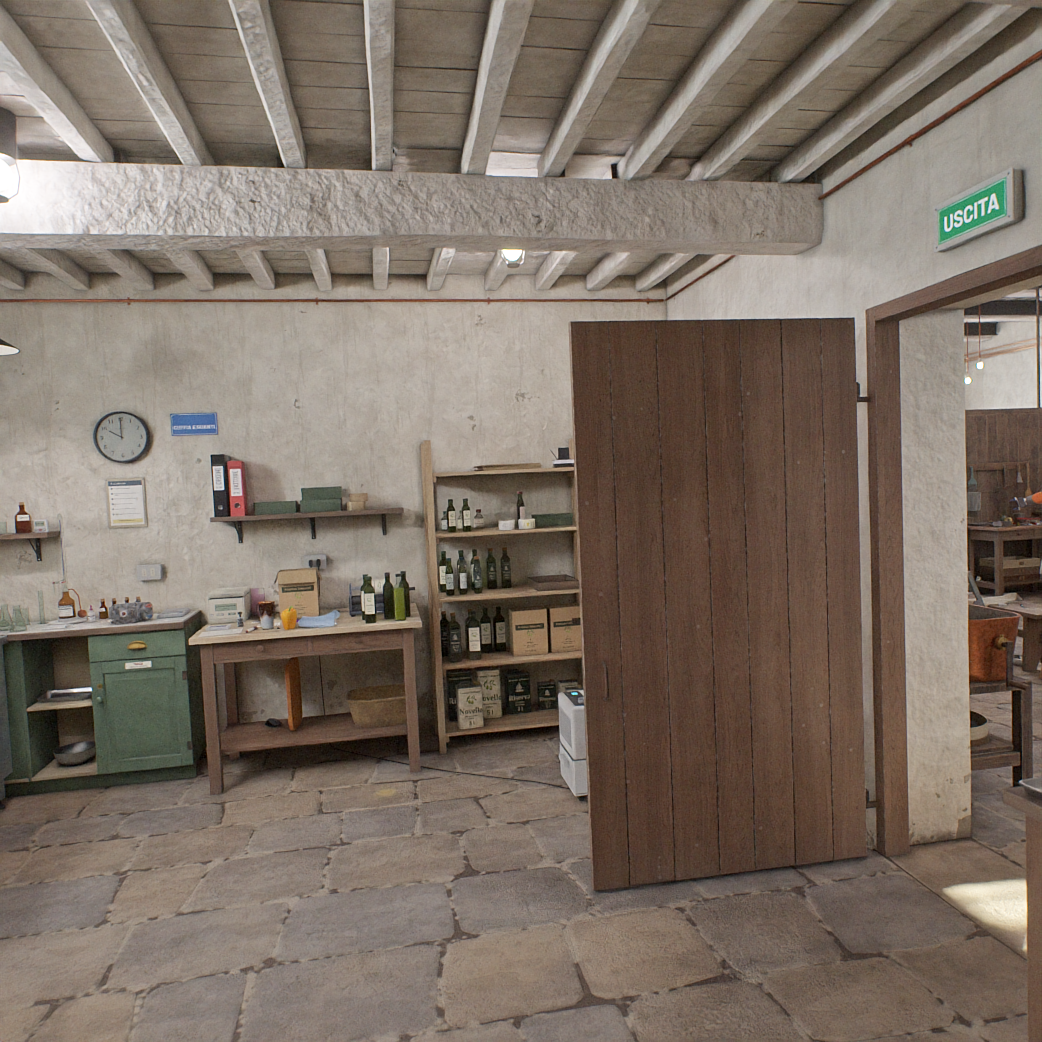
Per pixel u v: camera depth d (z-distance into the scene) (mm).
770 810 3044
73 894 3128
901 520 3079
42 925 2908
